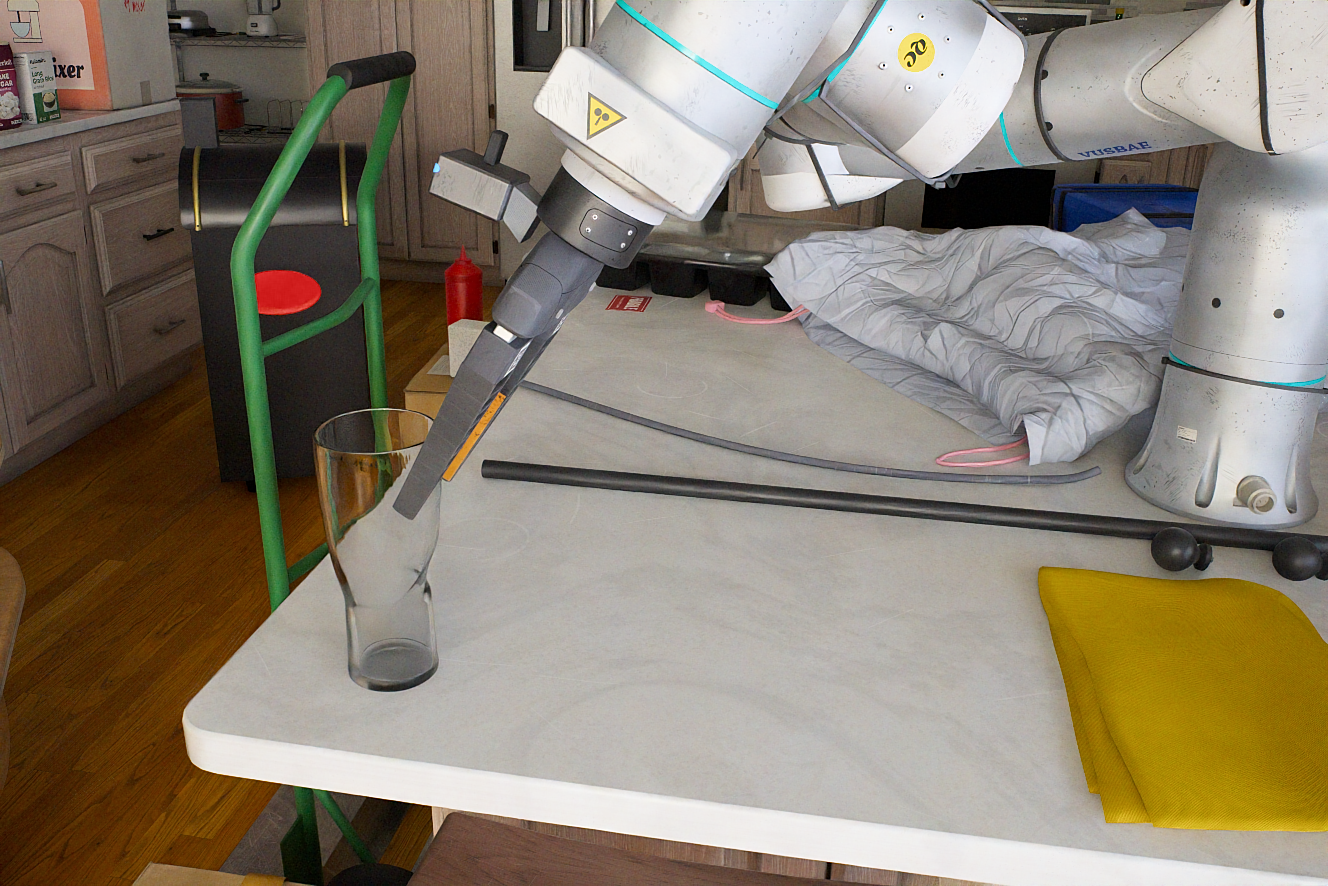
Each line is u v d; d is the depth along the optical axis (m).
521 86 4.536
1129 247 1.409
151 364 3.654
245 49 5.527
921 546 0.937
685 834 0.657
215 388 3.005
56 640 2.469
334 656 0.776
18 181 2.995
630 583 0.874
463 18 4.675
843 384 1.290
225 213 2.852
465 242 5.019
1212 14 0.856
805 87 0.645
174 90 3.649
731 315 1.516
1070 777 0.672
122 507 3.067
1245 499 0.959
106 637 2.485
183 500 3.113
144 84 3.498
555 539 0.937
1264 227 0.908
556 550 0.920
